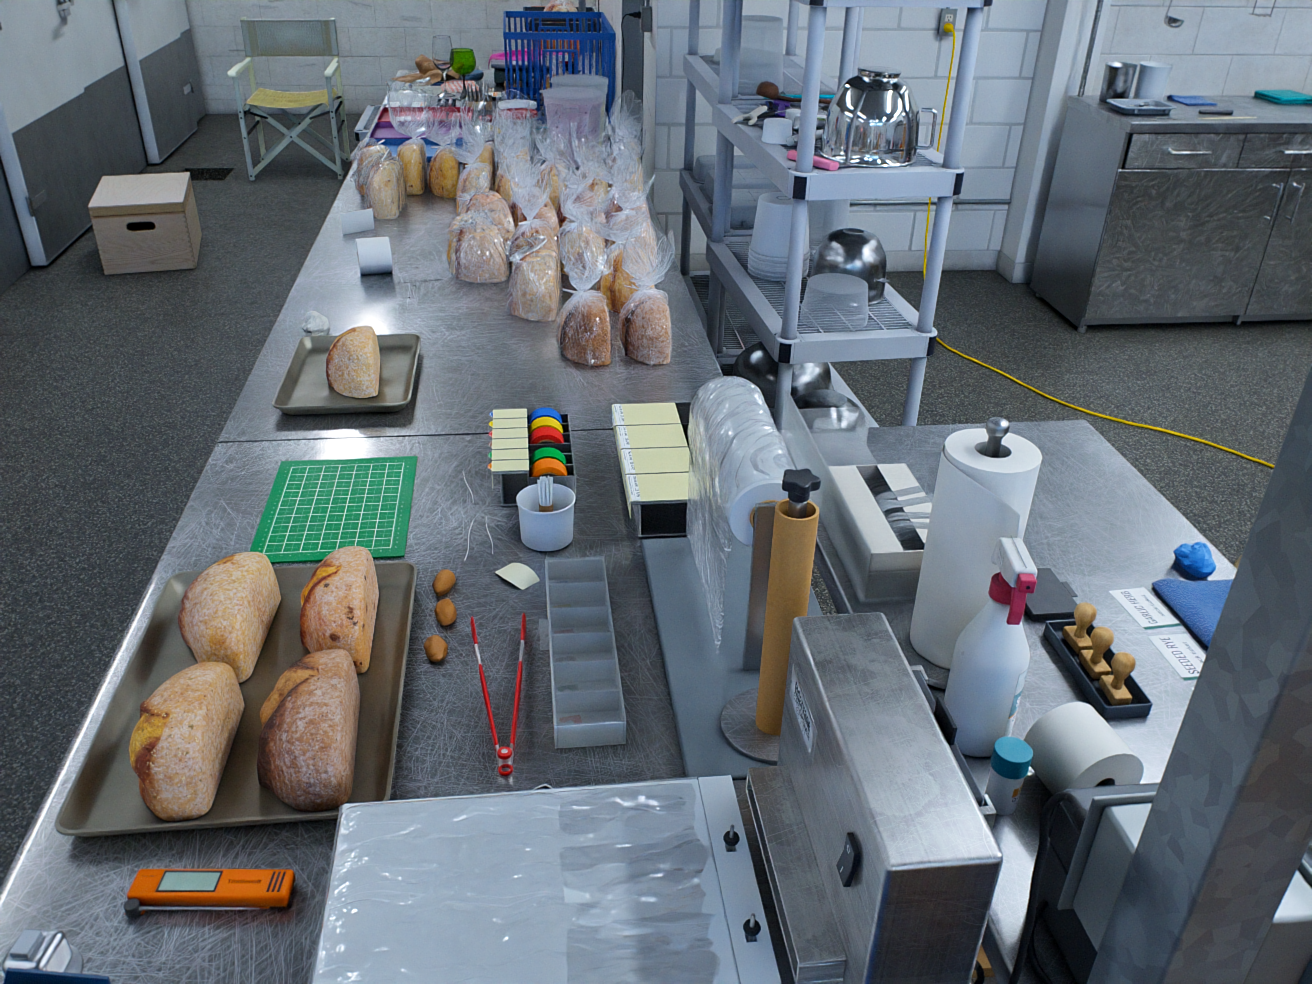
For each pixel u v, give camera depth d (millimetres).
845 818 868
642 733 1252
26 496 3363
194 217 5409
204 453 3626
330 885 984
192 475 3498
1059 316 4914
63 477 3468
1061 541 1629
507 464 1665
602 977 909
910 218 5265
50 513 3281
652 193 5095
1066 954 992
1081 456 1865
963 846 786
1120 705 1283
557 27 4385
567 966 917
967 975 845
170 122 7051
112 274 5096
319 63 8069
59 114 5345
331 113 6438
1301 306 4765
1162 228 4495
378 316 2344
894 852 780
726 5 3217
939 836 794
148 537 3181
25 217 5013
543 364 2145
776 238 3215
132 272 5117
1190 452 3800
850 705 914
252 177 6562
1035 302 5064
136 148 6631
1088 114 4553
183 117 7330
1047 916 1026
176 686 1157
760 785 1044
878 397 4128
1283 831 608
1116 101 4485
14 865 1071
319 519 1627
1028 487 1224
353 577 1338
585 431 1901
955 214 5281
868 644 986
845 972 887
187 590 1339
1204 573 1542
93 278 5043
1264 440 3893
